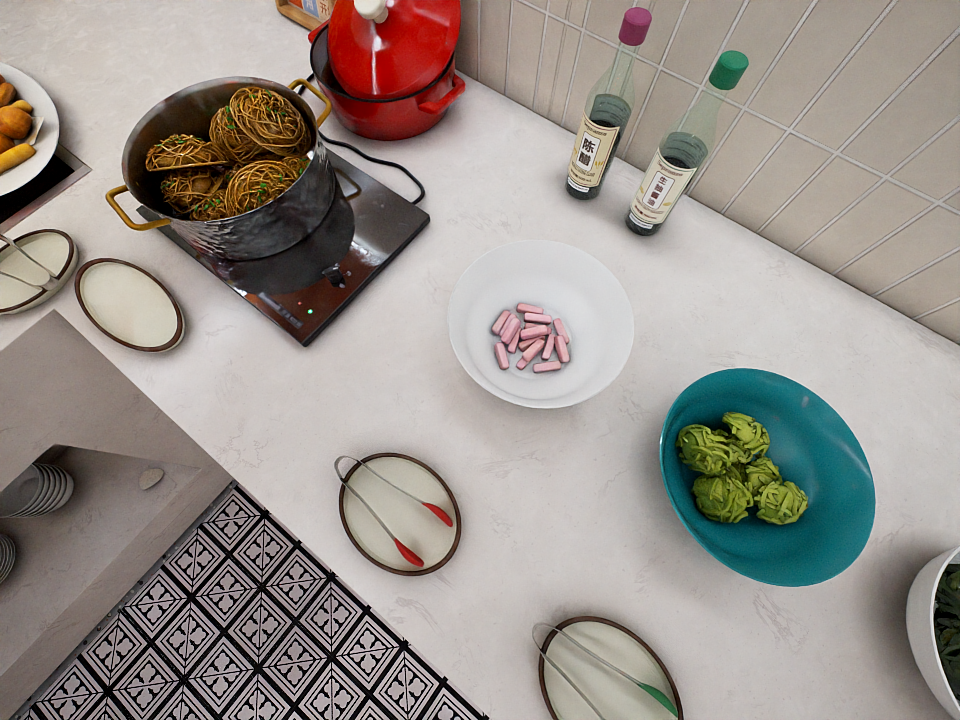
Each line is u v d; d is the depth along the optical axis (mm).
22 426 711
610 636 491
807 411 518
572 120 762
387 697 1210
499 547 531
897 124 489
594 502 550
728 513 499
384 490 547
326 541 532
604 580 518
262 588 1307
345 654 1247
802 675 485
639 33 484
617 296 561
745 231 704
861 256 628
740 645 495
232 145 649
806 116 538
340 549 528
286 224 618
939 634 473
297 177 619
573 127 772
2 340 625
